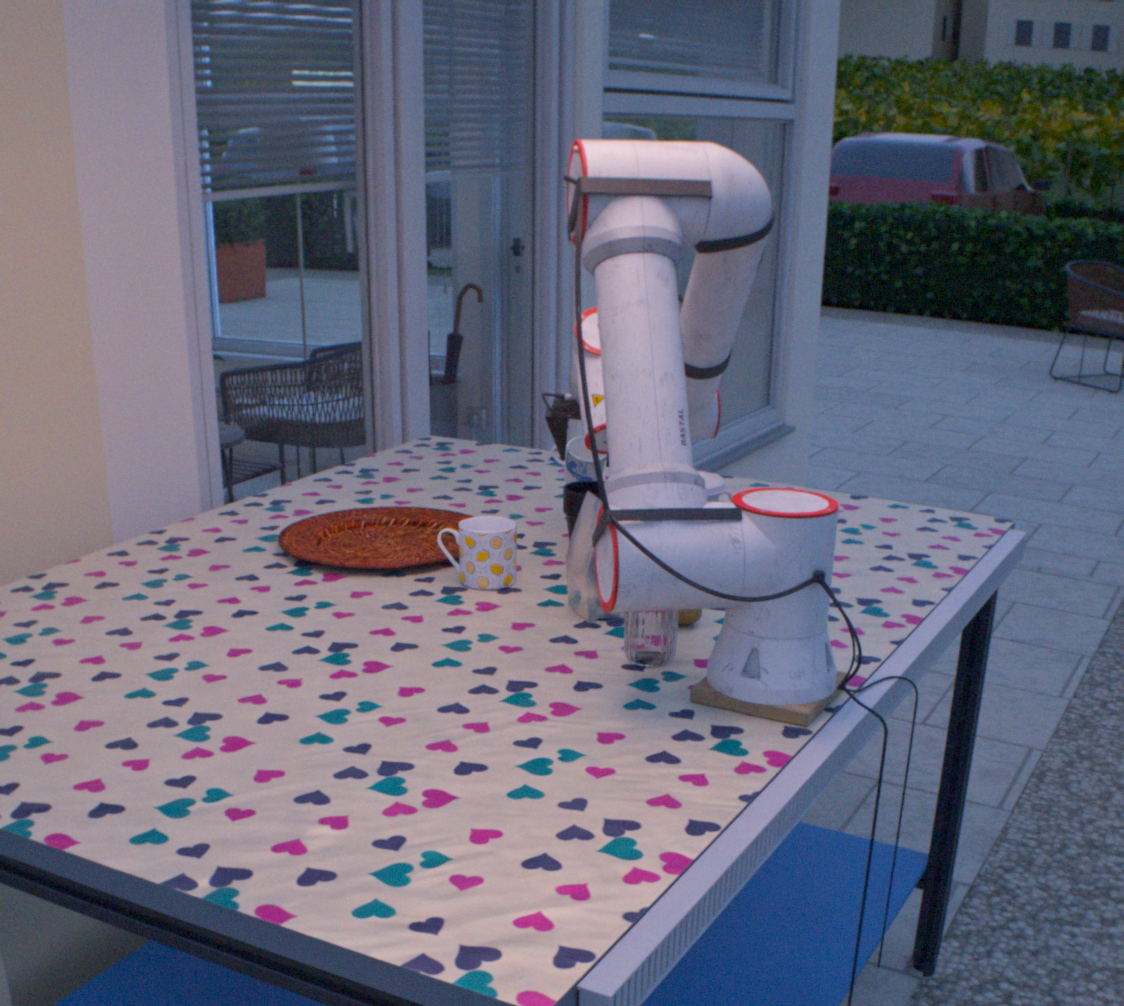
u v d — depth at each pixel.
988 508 5.840
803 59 4.457
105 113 2.032
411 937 1.153
